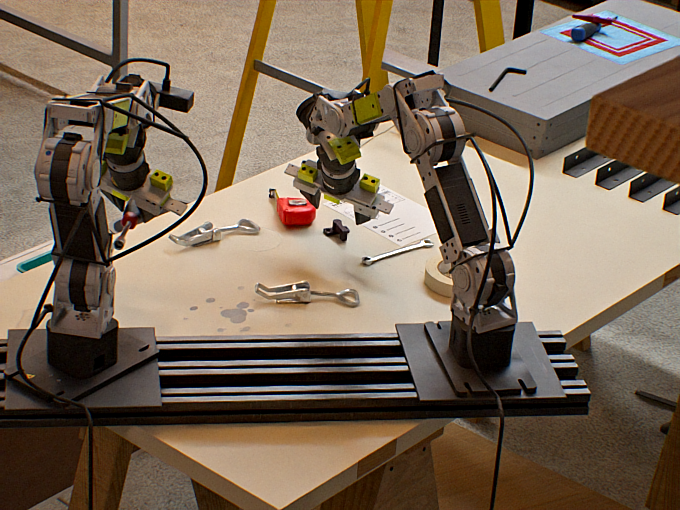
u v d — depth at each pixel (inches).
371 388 106.97
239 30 246.35
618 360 174.74
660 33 158.02
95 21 245.81
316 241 126.66
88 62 232.74
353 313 117.98
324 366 109.18
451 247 107.67
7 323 113.99
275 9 254.52
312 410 106.17
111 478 125.42
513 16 258.33
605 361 174.42
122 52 213.80
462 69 147.61
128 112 98.24
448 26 253.01
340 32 248.18
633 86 22.24
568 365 110.80
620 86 22.21
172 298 118.18
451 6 260.34
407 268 123.99
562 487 153.51
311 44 243.48
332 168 120.00
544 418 164.69
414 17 255.32
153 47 238.79
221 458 102.33
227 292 119.37
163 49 238.40
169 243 124.95
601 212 133.75
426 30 251.04
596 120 21.99
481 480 153.66
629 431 163.69
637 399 168.64
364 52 179.50
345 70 236.04
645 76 22.56
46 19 245.28
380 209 122.95
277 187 133.92
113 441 125.08
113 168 109.58
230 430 104.91
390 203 123.20
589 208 134.22
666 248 129.23
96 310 104.01
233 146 167.27
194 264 122.50
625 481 156.59
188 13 250.86
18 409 102.17
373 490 110.60
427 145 108.25
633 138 21.71
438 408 107.26
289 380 108.19
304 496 99.86
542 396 106.98
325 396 105.86
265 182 134.54
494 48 152.29
